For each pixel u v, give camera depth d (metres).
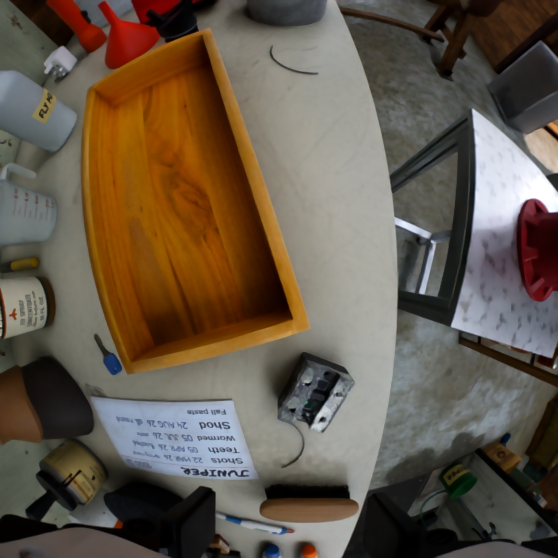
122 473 0.203
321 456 0.199
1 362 0.162
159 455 0.197
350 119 0.181
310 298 0.190
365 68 1.018
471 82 1.002
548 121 0.663
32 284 0.158
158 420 0.194
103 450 0.201
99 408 0.194
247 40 0.174
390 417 1.134
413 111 1.035
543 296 0.238
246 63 0.176
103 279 0.138
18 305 0.130
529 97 0.622
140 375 0.194
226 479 0.199
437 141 0.357
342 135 0.182
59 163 0.180
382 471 1.162
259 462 0.199
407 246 1.081
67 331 0.192
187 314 0.179
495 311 0.250
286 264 0.136
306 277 0.189
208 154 0.172
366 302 0.190
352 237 0.187
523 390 1.146
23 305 0.137
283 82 0.178
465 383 1.128
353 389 0.194
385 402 0.195
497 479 0.763
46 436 0.131
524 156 0.235
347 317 0.190
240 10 0.168
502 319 0.251
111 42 0.133
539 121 0.737
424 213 1.072
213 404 0.193
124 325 0.149
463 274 0.250
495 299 0.249
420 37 0.973
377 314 0.190
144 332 0.172
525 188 0.239
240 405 0.195
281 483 0.201
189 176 0.173
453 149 0.331
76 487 0.132
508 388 1.140
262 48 0.175
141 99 0.168
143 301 0.179
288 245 0.187
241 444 0.195
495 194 0.240
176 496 0.198
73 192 0.183
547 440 0.946
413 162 0.463
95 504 0.164
